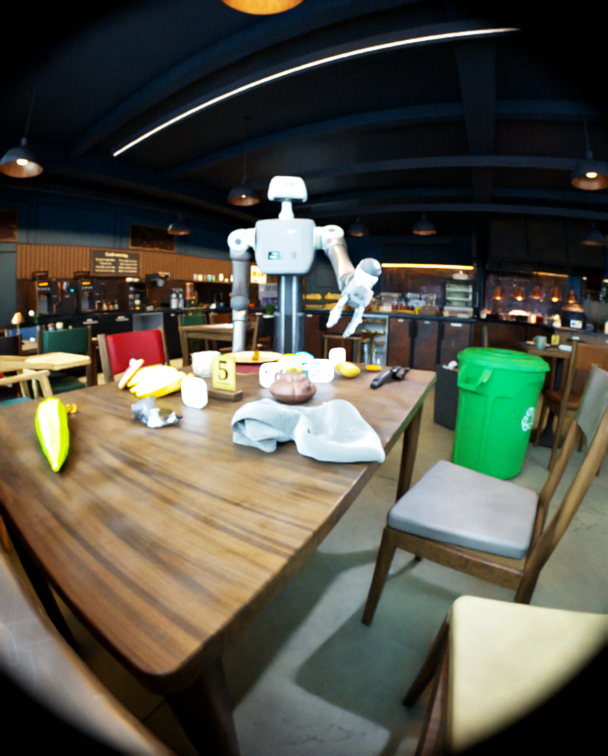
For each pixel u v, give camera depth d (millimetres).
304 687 662
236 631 205
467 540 675
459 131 2882
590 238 2986
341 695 632
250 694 636
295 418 510
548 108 1904
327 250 1483
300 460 464
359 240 9435
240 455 476
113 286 5255
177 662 157
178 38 1647
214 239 7230
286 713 583
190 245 6650
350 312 4530
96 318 4431
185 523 310
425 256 8559
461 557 669
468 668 343
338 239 1461
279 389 720
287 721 560
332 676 695
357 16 1467
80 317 4180
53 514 290
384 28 1554
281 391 716
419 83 2167
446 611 889
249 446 508
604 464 1727
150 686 148
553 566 983
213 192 5342
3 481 332
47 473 371
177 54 1833
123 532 283
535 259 4932
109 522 295
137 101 2251
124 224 5198
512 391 1583
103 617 181
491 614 436
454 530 699
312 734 524
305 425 486
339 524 1444
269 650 787
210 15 1452
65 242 4320
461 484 904
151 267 5884
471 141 2619
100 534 274
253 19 1525
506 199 4693
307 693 643
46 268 4124
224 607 209
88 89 2048
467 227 7020
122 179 3804
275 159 4172
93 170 3400
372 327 4900
